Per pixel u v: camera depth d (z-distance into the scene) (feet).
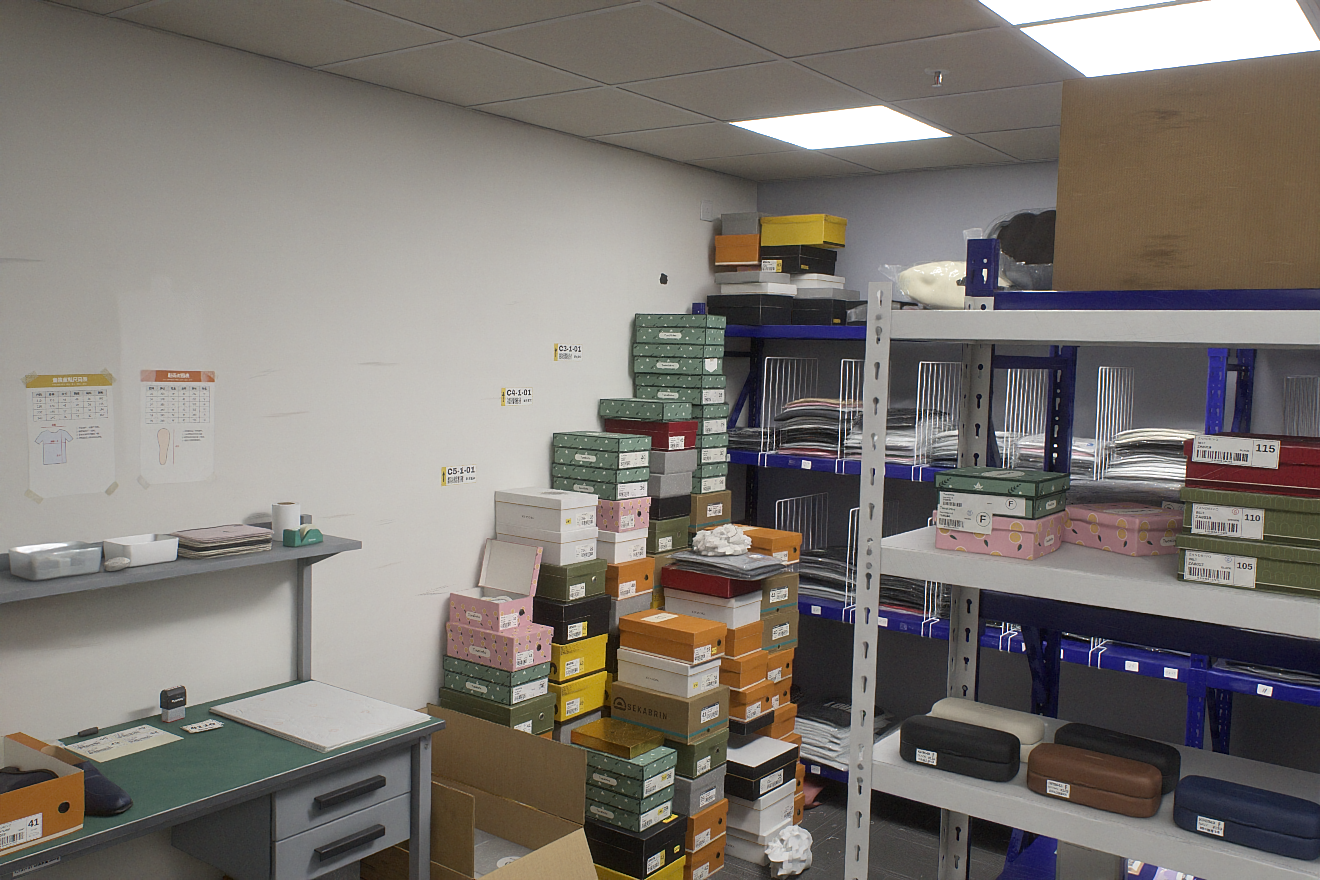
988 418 6.543
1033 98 11.205
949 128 12.775
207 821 9.444
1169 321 4.634
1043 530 5.266
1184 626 5.910
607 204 14.412
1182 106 6.138
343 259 11.241
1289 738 13.252
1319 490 4.443
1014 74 10.293
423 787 9.996
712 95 11.447
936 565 5.278
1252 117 5.942
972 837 14.170
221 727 9.664
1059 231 6.553
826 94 11.267
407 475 12.081
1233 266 6.025
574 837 10.975
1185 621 5.912
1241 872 4.565
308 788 9.119
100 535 9.473
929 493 15.761
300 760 8.951
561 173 13.689
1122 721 14.361
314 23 9.245
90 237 9.243
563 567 12.517
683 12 8.684
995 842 14.041
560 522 12.560
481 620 12.262
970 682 6.567
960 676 6.602
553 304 13.730
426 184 12.024
